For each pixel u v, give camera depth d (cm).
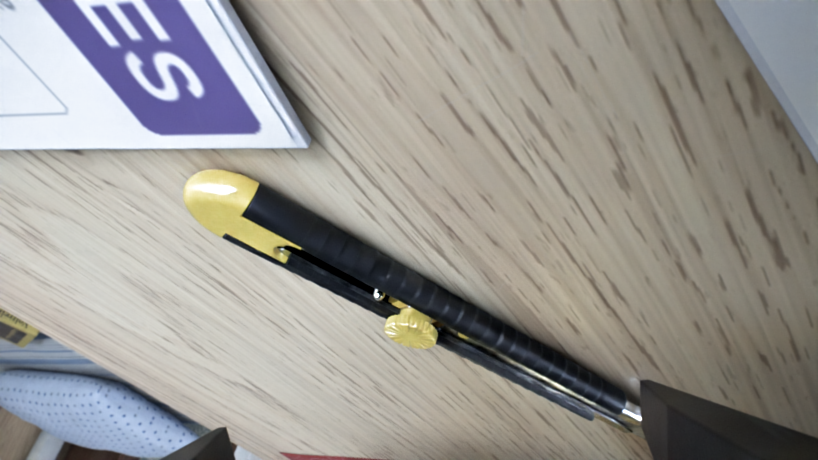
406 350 20.1
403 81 11.3
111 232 19.0
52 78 12.9
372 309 16.7
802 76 8.9
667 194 11.8
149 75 12.1
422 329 15.9
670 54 9.5
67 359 166.8
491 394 21.1
